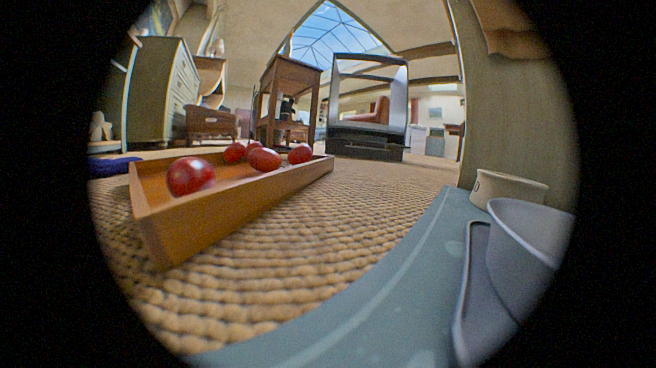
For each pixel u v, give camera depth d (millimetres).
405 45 2380
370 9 1551
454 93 3865
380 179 378
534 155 146
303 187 255
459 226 130
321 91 6564
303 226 139
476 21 174
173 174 83
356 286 69
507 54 138
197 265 59
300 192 235
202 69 1289
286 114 889
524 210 64
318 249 107
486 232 95
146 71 375
